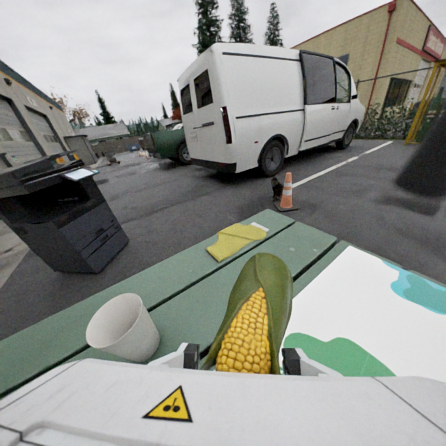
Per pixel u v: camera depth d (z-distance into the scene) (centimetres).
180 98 310.4
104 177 617.4
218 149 264.4
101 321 23.6
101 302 37.1
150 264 150.2
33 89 898.9
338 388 6.4
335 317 27.5
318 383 6.8
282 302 12.9
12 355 28.4
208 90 226.5
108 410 5.3
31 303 127.0
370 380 6.8
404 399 5.6
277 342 10.6
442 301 26.5
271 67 239.0
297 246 44.3
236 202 242.2
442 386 5.9
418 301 27.3
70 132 1399.5
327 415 5.2
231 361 9.8
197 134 304.4
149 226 215.3
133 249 174.7
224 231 54.4
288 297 14.3
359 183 241.2
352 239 141.1
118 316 26.1
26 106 733.8
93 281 140.6
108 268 153.1
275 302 12.5
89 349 28.3
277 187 217.7
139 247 176.4
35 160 112.3
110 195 377.7
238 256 45.3
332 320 27.2
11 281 154.6
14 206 121.3
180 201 277.9
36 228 118.0
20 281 152.9
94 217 144.2
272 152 301.9
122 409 5.4
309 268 40.9
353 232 148.8
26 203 129.1
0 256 202.2
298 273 37.6
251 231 52.7
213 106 231.1
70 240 122.9
